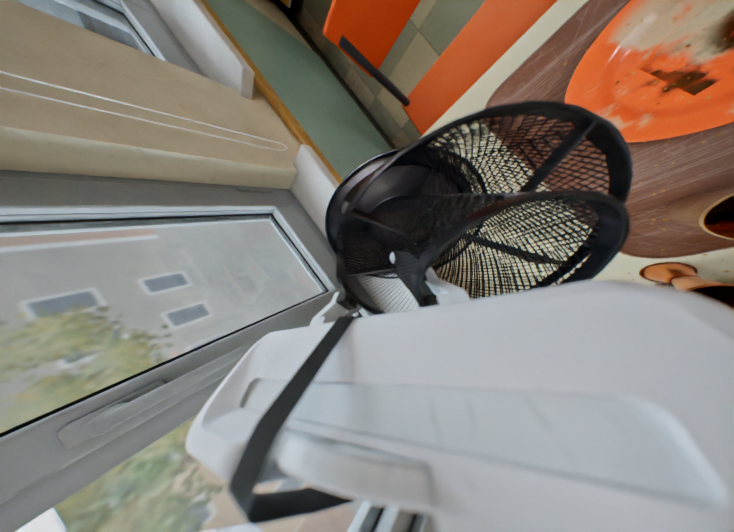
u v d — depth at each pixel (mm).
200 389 225
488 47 438
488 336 55
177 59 459
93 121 246
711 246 230
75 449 163
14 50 232
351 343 82
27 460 150
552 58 246
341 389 68
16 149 216
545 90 263
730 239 222
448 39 749
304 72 773
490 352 52
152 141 280
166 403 203
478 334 57
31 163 234
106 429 152
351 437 51
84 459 173
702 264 247
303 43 995
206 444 65
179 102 342
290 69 701
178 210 312
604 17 214
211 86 413
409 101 586
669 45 196
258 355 114
